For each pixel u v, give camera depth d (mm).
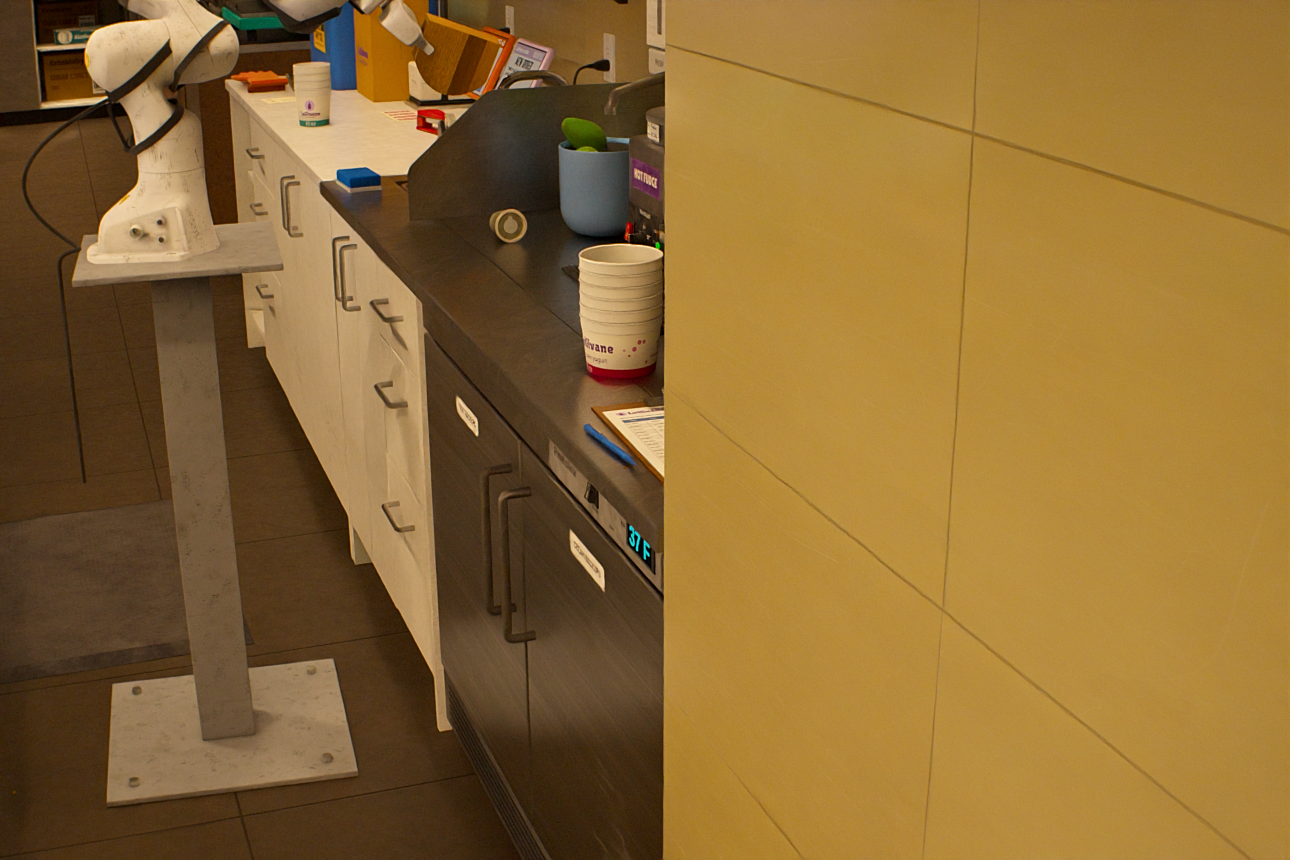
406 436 2964
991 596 1060
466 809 2781
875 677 1235
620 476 1806
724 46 1352
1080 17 886
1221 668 843
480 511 2308
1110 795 955
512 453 2283
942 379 1086
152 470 4304
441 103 4396
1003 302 1002
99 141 9439
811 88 1212
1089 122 893
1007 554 1035
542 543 2193
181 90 6835
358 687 3188
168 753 2914
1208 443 832
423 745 2982
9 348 5388
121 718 3030
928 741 1166
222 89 6084
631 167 2665
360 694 3162
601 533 1942
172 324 2688
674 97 1472
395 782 2860
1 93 9977
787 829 1436
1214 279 811
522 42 3946
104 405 4816
